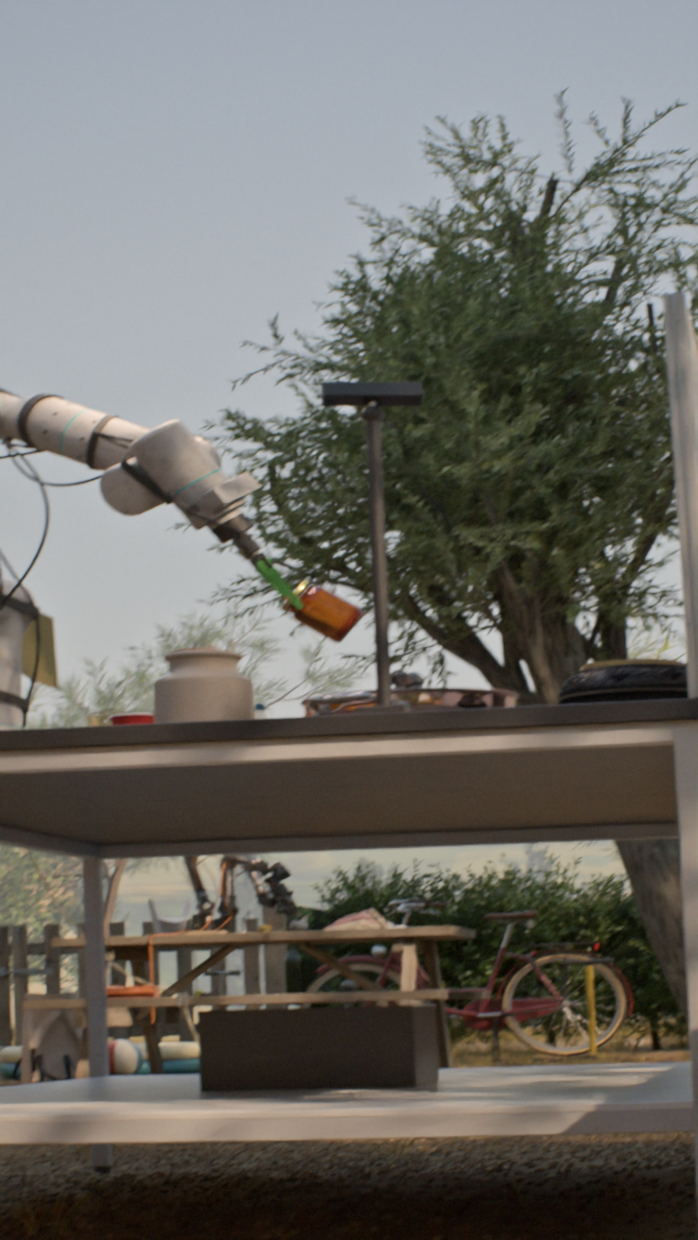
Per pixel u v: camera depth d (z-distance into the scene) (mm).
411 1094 3581
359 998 9911
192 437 4076
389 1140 6059
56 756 3247
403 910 14346
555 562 12534
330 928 10593
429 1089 3774
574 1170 4732
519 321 12492
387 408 12920
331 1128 3120
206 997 10002
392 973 14295
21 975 15685
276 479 13323
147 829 4727
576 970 15824
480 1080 4146
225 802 4165
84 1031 10327
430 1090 3728
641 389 13198
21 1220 3917
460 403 12071
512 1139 5946
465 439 12335
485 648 13178
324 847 5057
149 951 11144
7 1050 12835
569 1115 3076
